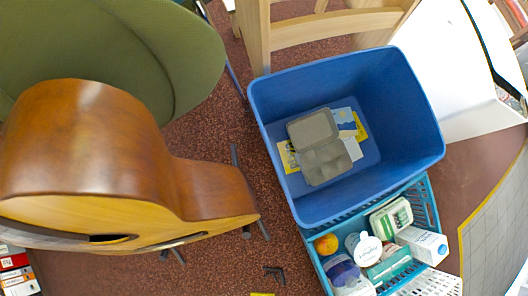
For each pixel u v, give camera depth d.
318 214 0.391
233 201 0.310
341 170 0.631
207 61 0.284
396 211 0.552
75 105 0.095
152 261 0.611
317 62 0.390
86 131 0.096
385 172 0.483
